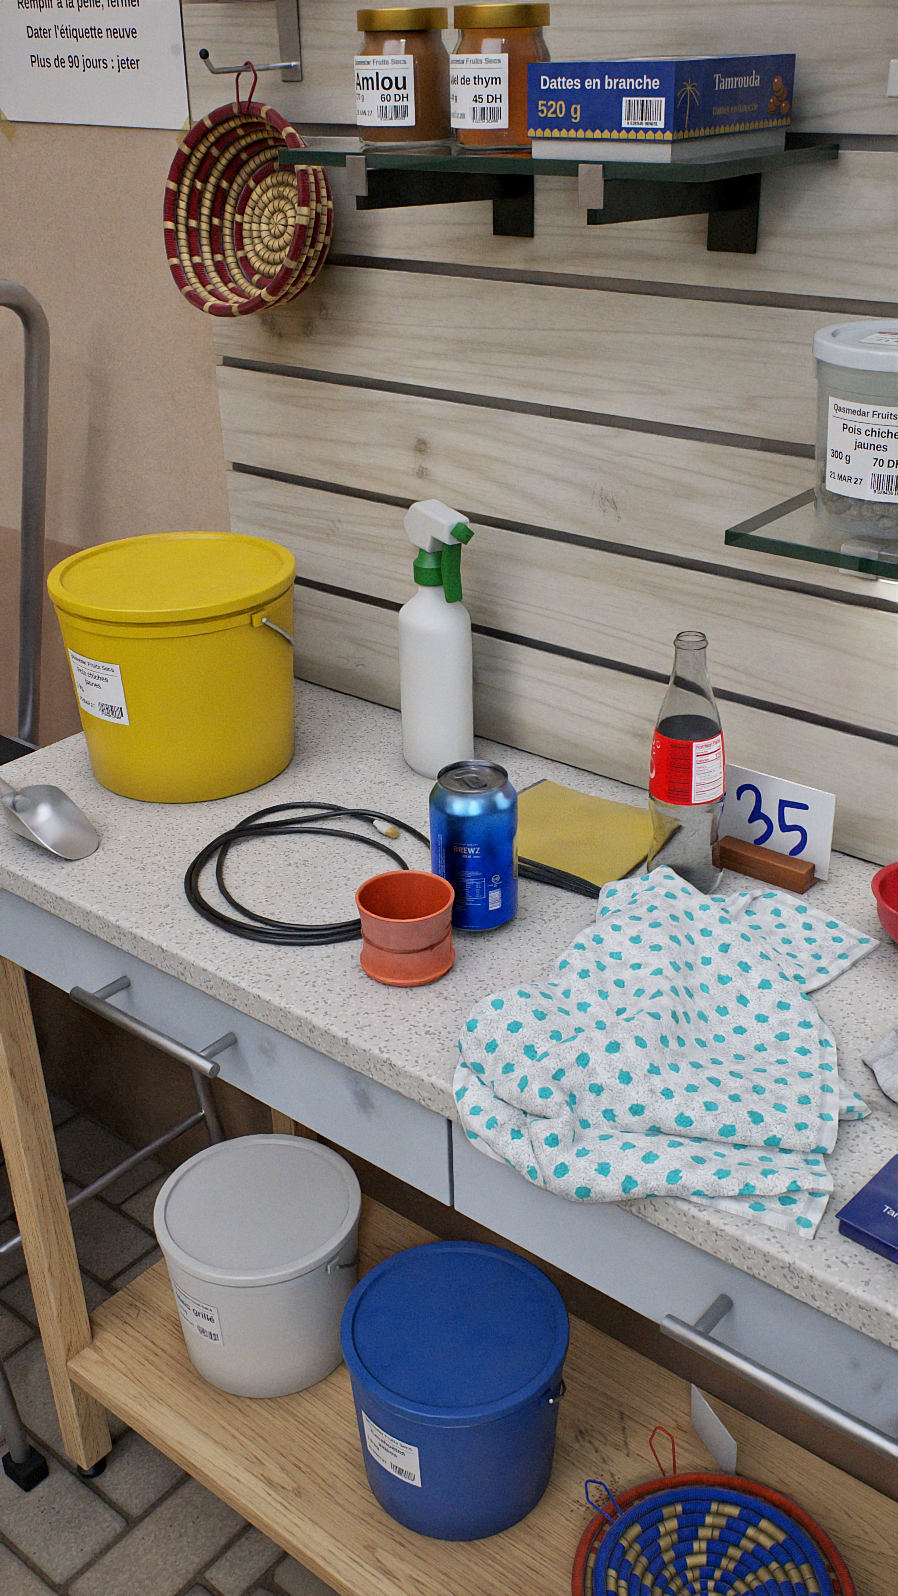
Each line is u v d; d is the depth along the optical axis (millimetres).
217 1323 1532
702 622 1226
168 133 1436
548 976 1078
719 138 949
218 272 1351
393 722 1480
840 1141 912
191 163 1315
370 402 1371
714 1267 905
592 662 1331
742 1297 898
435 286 1274
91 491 1725
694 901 1078
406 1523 1438
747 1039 980
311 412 1424
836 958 1081
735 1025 990
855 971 1073
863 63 981
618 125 925
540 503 1288
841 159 1014
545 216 1179
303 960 1105
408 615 1311
